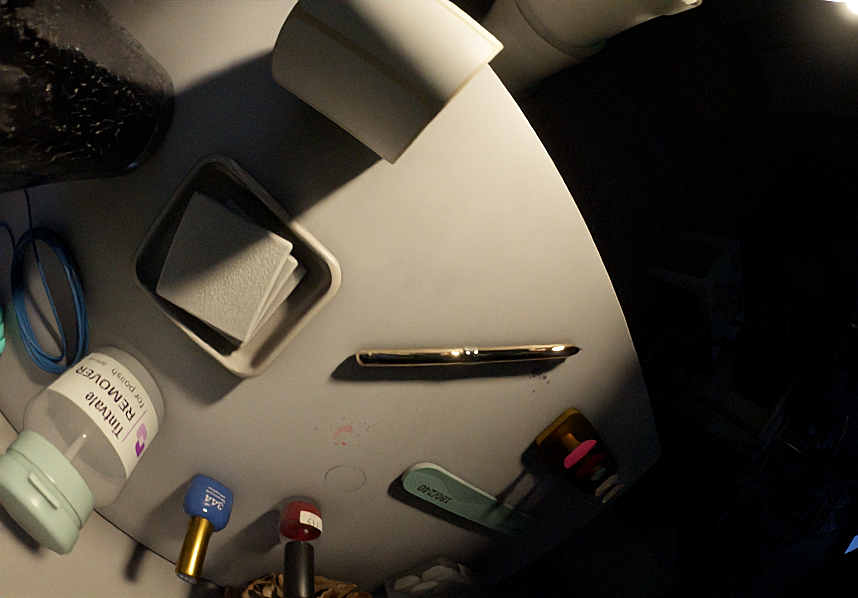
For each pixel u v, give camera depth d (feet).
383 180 0.441
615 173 3.453
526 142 0.473
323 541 0.638
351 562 0.691
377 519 0.648
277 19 0.319
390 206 0.455
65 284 0.328
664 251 4.062
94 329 0.370
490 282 0.532
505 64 1.046
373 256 0.471
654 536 3.929
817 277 4.353
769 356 7.169
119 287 0.370
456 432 0.613
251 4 0.296
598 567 3.047
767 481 6.751
